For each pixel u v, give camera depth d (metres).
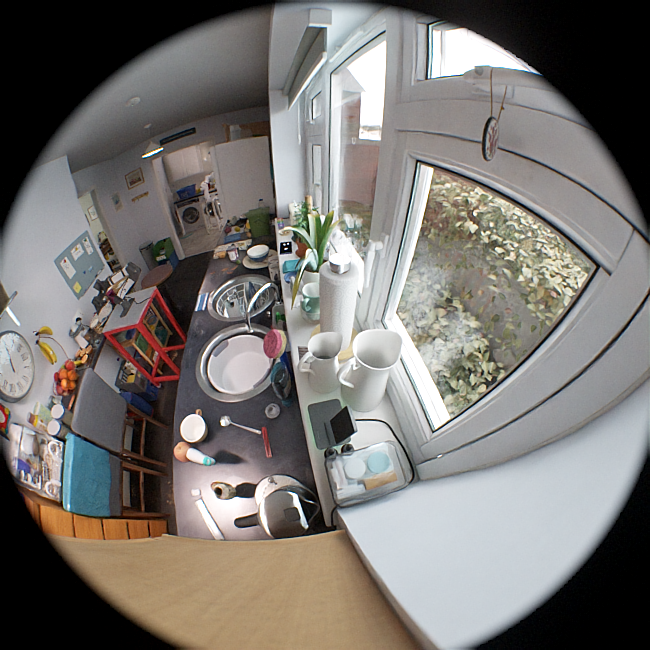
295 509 0.402
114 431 0.888
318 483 0.473
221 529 0.511
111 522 0.505
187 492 0.579
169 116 1.027
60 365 0.749
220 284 1.337
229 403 0.830
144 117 0.728
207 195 3.474
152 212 2.519
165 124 1.235
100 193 1.456
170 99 0.643
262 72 0.680
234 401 0.836
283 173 1.226
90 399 0.726
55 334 0.719
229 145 1.457
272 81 0.550
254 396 0.856
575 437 0.091
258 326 1.095
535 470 0.102
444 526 0.106
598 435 0.056
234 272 1.422
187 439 0.652
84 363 0.872
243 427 0.759
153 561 0.087
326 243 0.745
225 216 2.082
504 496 0.098
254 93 1.154
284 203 1.415
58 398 0.672
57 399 0.637
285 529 0.377
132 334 1.482
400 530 0.138
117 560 0.055
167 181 3.423
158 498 1.131
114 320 1.104
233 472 0.656
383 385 0.522
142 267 2.927
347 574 0.098
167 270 1.987
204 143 3.075
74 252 0.859
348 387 0.559
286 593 0.075
